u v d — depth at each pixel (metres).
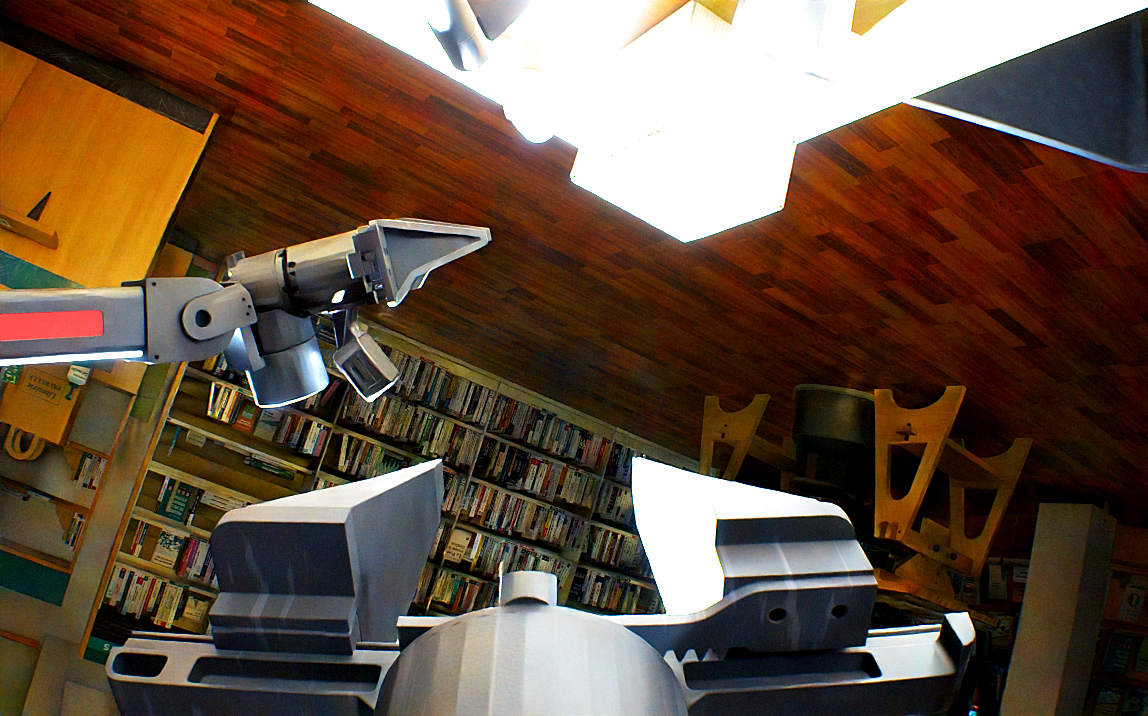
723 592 0.153
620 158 0.526
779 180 0.527
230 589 0.166
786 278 2.745
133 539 4.307
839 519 0.159
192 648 0.161
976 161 1.817
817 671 0.159
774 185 0.524
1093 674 4.371
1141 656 4.214
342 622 0.159
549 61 0.628
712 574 0.162
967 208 2.008
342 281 0.635
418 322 4.679
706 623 0.151
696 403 4.550
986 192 1.915
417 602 5.104
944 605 3.059
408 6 0.608
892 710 0.152
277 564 0.163
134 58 2.560
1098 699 4.356
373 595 0.179
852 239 2.359
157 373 4.580
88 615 4.257
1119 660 4.233
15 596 4.077
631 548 5.692
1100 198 1.761
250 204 3.623
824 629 0.152
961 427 3.594
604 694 0.122
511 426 5.354
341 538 0.161
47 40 2.546
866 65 0.519
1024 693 3.781
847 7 0.379
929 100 0.965
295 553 0.162
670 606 0.199
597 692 0.122
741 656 0.159
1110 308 2.199
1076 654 3.720
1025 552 4.545
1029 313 2.404
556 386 5.133
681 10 0.518
